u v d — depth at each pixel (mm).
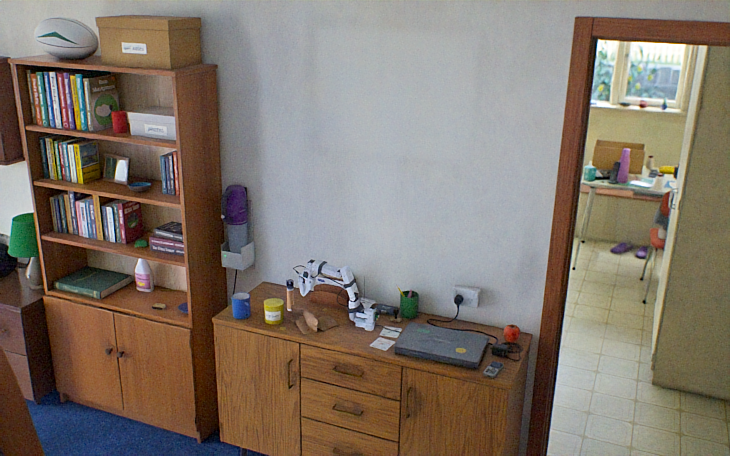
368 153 3039
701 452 3531
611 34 2514
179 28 2983
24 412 2120
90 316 3529
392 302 3217
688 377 4018
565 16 2570
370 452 2954
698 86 3670
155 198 3210
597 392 4028
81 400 3825
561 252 2825
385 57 2880
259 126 3209
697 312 3890
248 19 3068
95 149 3455
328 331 2973
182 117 3011
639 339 4630
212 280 3409
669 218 4865
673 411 3863
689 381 4022
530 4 2604
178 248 3300
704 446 3577
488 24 2684
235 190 3244
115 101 3342
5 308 3584
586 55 2567
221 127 3290
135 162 3517
